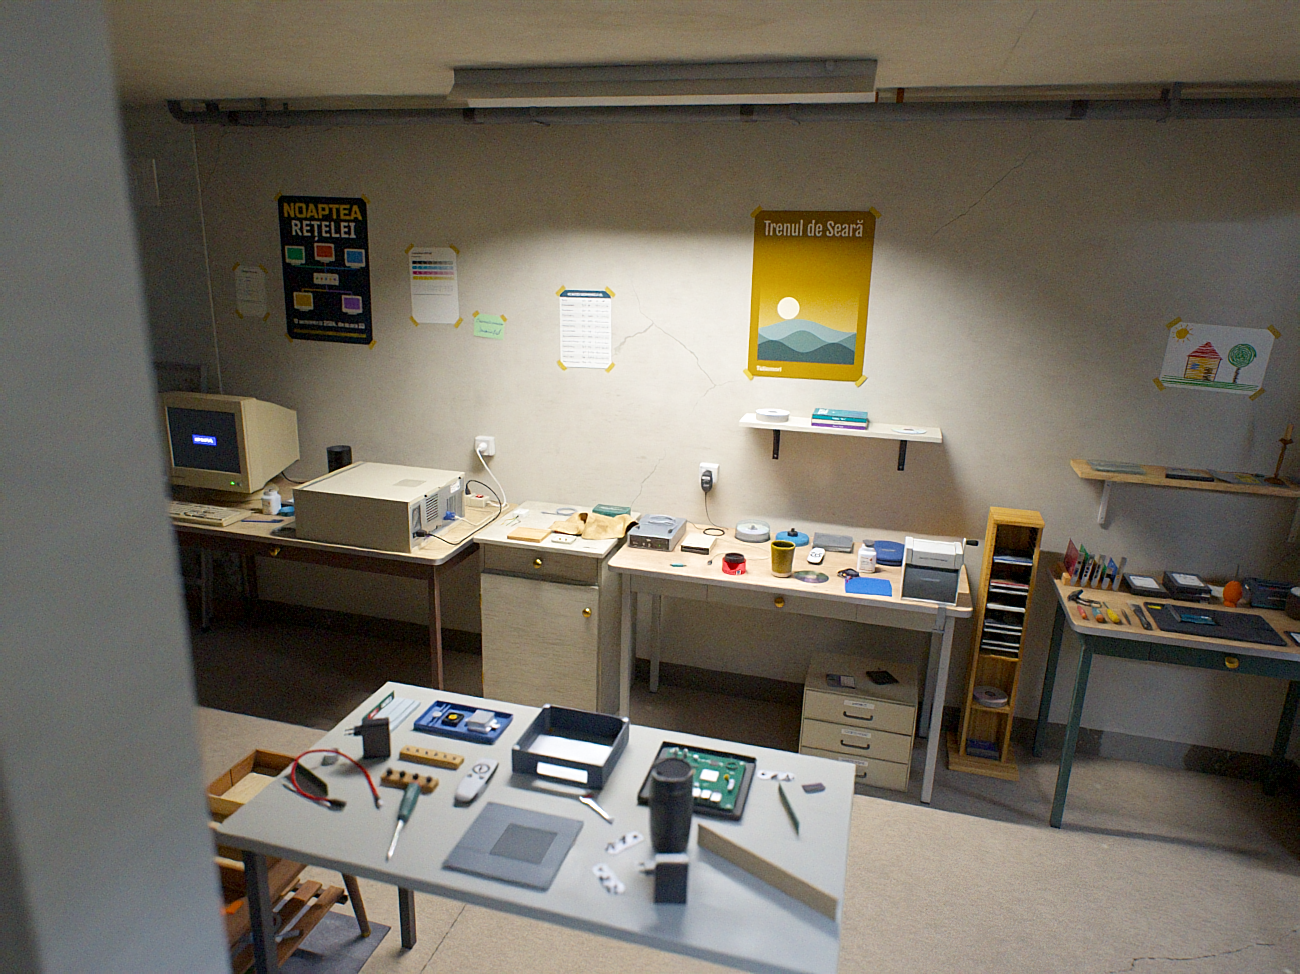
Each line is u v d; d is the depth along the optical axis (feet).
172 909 2.920
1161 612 9.022
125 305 2.503
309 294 12.177
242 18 6.767
